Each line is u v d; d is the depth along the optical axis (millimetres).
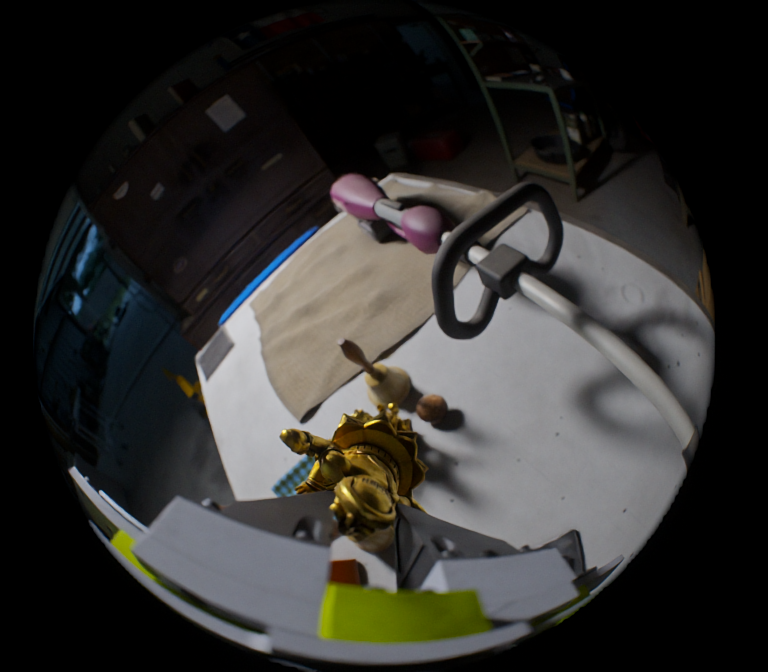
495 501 362
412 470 189
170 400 2439
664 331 330
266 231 1570
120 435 2813
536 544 292
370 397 546
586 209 1472
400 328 605
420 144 2488
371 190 660
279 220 1581
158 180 1046
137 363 3594
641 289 393
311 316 758
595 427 342
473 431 438
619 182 1429
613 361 237
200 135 1052
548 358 439
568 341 435
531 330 480
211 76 2026
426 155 2571
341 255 850
